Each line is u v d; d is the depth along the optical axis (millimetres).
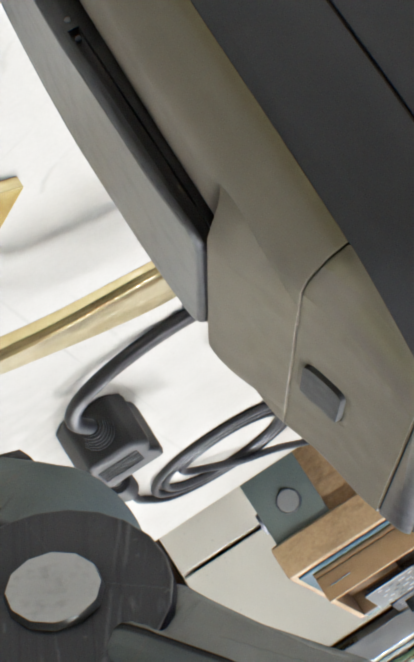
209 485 776
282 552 824
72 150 386
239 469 783
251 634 95
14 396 513
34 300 453
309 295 164
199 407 646
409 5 166
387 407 169
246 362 197
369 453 187
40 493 130
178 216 177
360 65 164
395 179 160
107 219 433
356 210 159
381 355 161
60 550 99
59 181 397
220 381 631
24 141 368
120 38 174
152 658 92
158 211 184
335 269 160
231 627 95
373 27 165
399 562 877
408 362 159
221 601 2311
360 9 166
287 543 824
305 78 163
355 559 828
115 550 99
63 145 381
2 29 321
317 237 160
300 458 840
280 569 2307
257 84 163
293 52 164
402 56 164
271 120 162
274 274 167
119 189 198
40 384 517
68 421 534
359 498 823
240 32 165
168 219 181
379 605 950
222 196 167
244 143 163
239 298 179
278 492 834
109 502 132
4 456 138
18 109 354
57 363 509
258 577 2309
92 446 553
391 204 159
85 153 206
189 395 623
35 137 370
